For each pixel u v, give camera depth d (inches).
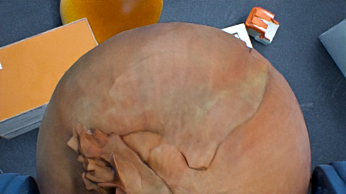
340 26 19.36
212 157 3.71
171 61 3.94
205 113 3.76
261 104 3.97
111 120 3.78
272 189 3.90
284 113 4.10
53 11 19.21
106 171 3.59
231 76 3.98
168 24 4.55
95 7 17.12
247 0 20.88
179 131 3.70
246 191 3.81
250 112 3.87
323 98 20.69
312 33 21.17
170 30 4.35
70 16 17.48
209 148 3.72
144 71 3.90
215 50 4.13
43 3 19.19
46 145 4.14
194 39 4.20
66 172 3.90
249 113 3.86
